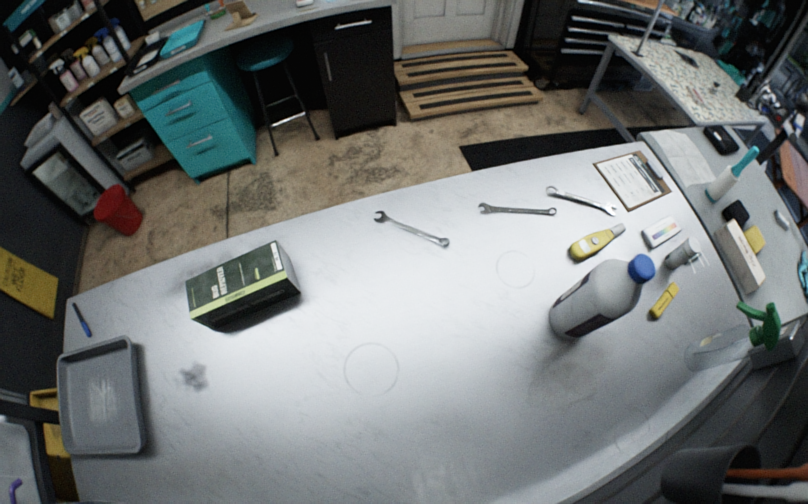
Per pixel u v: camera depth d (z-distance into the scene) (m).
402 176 1.798
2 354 0.638
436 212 0.622
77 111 1.158
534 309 0.536
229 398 0.457
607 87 2.299
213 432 0.427
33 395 0.566
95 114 1.201
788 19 1.438
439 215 0.619
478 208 0.627
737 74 2.275
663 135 0.801
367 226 0.607
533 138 1.962
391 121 1.999
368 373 0.488
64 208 1.352
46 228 1.180
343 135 1.952
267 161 1.862
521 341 0.511
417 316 0.531
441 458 0.427
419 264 0.573
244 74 1.768
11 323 0.763
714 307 0.527
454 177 0.661
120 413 0.412
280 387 0.472
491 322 0.526
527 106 2.123
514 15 1.918
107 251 1.570
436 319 0.529
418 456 0.429
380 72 1.565
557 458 0.420
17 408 0.254
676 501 0.184
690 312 0.525
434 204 0.630
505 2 1.890
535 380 0.481
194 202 1.730
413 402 0.468
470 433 0.445
